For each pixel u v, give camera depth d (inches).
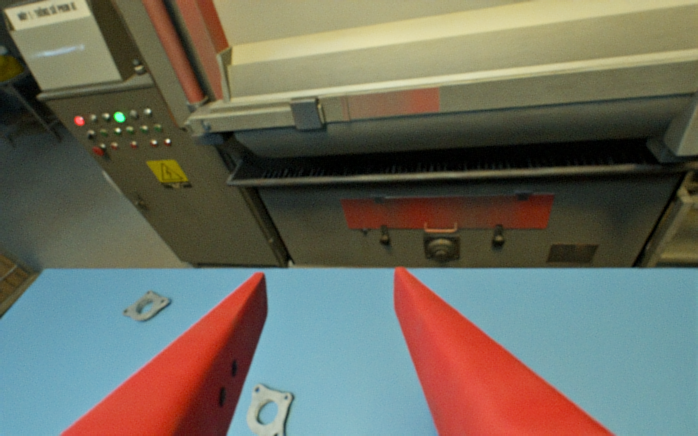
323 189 49.19
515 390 2.23
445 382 2.68
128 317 28.68
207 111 30.28
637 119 25.03
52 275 34.09
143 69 45.33
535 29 23.44
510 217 46.33
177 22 30.28
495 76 24.37
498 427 1.98
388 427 19.68
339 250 58.35
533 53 23.71
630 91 22.99
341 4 26.46
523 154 41.29
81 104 47.47
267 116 28.52
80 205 101.52
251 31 28.95
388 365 22.05
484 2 24.69
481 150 40.80
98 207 98.99
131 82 44.23
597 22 22.54
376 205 48.99
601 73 22.67
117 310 29.42
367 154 43.57
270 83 28.61
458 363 2.59
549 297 23.15
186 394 2.31
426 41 25.21
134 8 30.24
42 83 47.28
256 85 28.93
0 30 132.02
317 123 27.78
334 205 51.06
